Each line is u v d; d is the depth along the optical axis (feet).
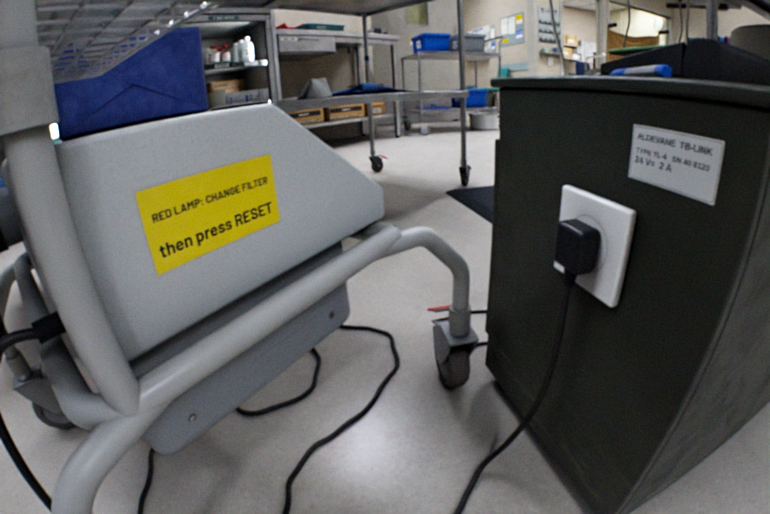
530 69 16.815
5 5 0.263
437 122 15.855
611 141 0.839
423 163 7.137
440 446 1.437
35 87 0.322
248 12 6.467
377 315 2.424
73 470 0.395
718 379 0.711
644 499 0.931
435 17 14.309
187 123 0.624
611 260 0.868
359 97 3.462
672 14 17.353
